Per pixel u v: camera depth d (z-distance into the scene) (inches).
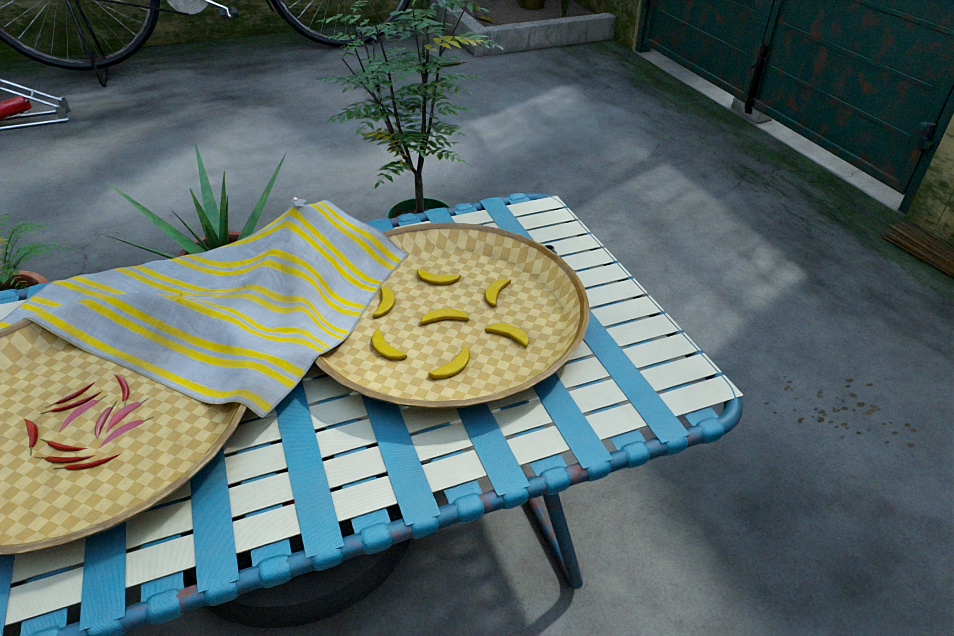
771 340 64.64
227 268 44.98
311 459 33.38
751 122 102.75
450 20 132.20
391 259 45.66
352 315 41.51
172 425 34.77
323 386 37.29
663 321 41.66
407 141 57.57
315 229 43.32
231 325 38.22
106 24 123.46
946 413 57.57
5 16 117.44
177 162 92.08
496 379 37.40
